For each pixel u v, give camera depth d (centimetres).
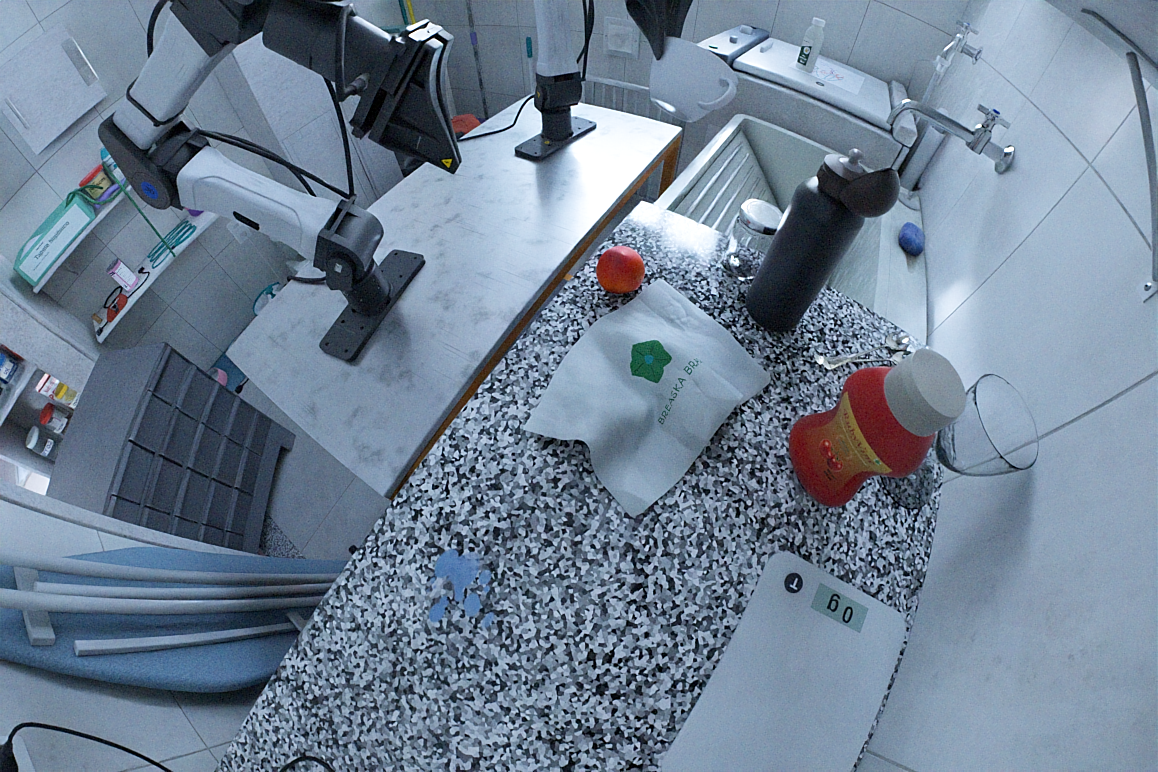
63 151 52.5
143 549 42.2
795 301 37.2
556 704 26.6
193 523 81.1
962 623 21.7
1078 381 18.4
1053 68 21.9
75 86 41.7
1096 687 8.0
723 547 32.2
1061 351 21.2
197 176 27.8
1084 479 15.4
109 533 41.8
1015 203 32.2
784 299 37.6
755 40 86.4
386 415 43.7
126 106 18.0
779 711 24.1
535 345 41.9
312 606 70.8
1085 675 9.2
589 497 34.5
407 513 33.8
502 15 139.5
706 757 22.8
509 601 30.5
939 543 29.9
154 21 13.4
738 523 33.1
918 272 55.7
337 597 30.0
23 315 49.1
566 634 29.2
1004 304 31.9
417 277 53.7
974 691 16.7
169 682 28.3
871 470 25.2
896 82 82.4
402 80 22.9
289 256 166.3
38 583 18.4
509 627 29.5
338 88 19.2
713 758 22.7
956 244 47.7
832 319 43.6
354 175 145.8
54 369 63.4
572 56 54.3
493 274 53.4
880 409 21.9
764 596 28.5
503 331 48.8
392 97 23.6
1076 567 13.5
